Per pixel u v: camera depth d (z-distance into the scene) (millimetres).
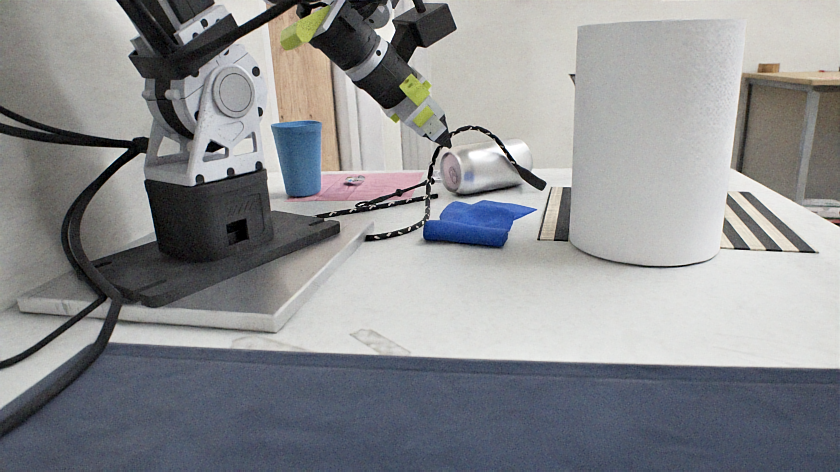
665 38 413
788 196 2857
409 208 690
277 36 1704
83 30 527
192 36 420
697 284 435
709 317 381
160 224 481
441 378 316
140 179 618
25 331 404
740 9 2614
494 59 2858
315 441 268
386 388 309
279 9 376
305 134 733
